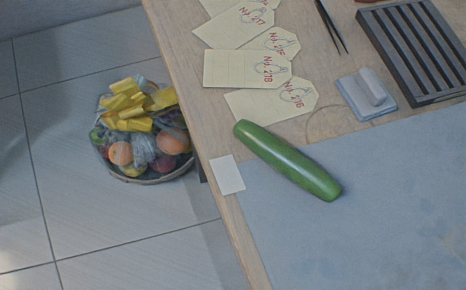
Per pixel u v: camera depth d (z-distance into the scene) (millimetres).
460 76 525
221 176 488
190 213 1288
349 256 454
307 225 467
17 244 1245
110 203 1298
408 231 464
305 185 463
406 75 523
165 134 1161
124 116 1006
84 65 1489
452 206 475
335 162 495
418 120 517
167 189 1317
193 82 538
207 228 1271
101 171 1338
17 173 1333
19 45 1525
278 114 520
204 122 517
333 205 476
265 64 543
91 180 1326
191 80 539
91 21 1565
